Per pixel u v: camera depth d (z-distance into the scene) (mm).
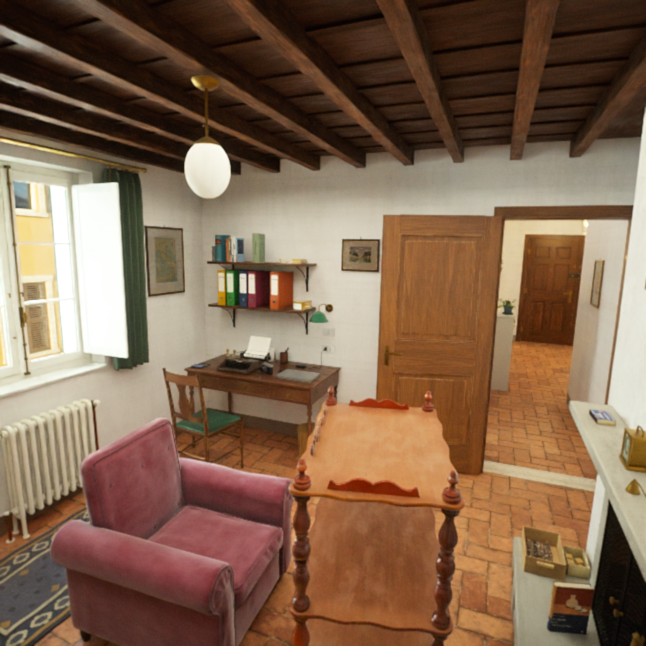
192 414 3522
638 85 1666
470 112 2383
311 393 3358
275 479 2281
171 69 1843
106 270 3034
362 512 1553
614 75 1816
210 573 1606
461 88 2021
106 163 3013
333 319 3867
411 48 1438
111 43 1605
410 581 1225
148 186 3554
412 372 3429
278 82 1986
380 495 1040
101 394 3282
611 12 1328
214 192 1715
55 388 2920
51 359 3012
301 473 1057
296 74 1857
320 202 3744
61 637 1954
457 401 3429
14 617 2043
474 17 1389
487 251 3201
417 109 2350
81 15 1406
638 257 1675
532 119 2490
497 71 1798
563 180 3031
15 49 1618
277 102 2127
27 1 1321
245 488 2260
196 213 4147
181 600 1595
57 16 1411
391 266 3307
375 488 1043
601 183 2946
